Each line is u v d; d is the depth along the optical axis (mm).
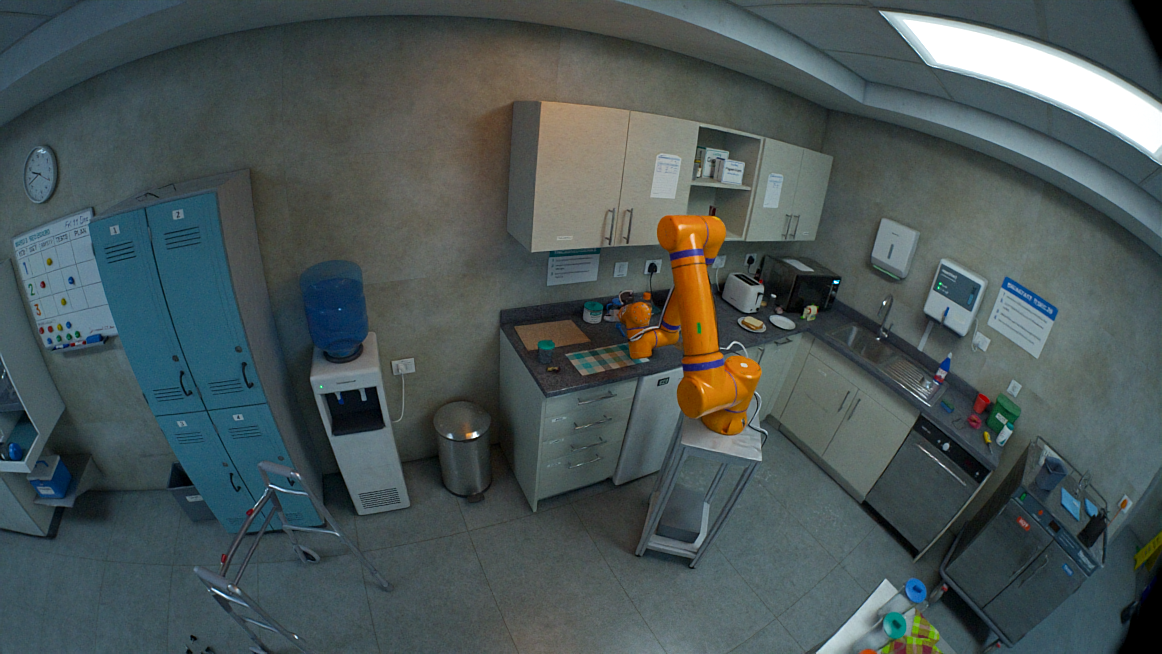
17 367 758
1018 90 642
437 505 2131
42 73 374
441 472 2230
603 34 1679
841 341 2305
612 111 1569
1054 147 756
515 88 1668
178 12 613
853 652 703
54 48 334
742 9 1250
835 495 2238
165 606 1068
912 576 1539
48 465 945
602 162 1663
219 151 1243
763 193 2134
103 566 1022
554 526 2087
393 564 1748
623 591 1738
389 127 1536
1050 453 1017
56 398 1082
